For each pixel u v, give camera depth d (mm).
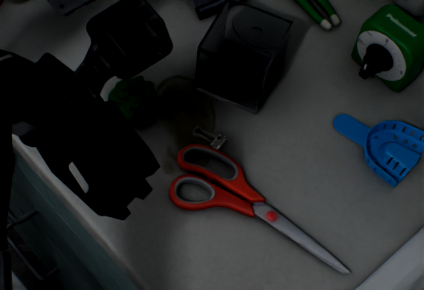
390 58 823
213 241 774
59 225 1087
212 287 751
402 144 835
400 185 813
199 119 840
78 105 541
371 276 756
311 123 845
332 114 852
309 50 892
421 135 844
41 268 1668
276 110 851
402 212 798
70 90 538
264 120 844
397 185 813
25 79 504
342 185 810
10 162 487
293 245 775
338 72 879
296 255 771
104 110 560
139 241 770
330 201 801
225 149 825
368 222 791
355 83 873
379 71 831
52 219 1104
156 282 751
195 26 901
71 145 566
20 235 1575
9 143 490
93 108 552
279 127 841
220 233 778
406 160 814
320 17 903
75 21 897
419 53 811
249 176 810
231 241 775
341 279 761
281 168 817
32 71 511
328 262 763
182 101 851
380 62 823
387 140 837
